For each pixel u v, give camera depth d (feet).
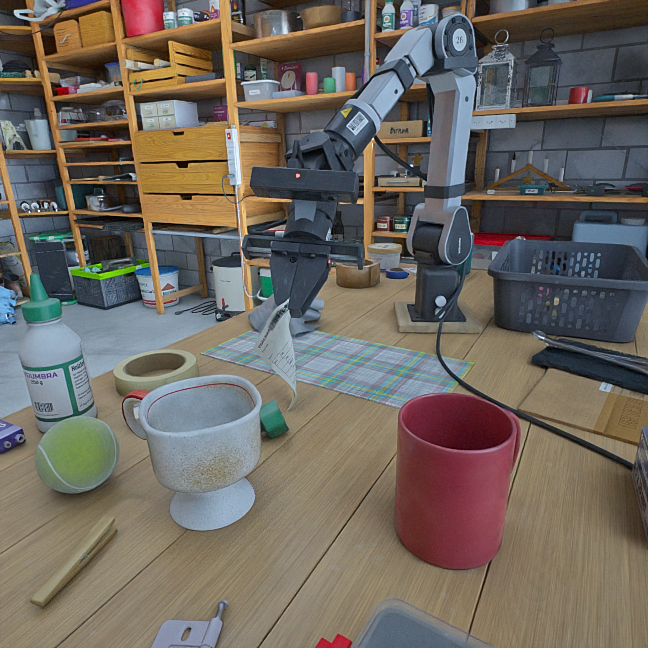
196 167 9.400
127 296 12.299
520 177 8.100
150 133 9.738
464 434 1.226
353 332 2.556
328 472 1.416
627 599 0.990
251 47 8.266
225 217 9.418
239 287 10.316
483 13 7.643
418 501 1.055
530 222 8.237
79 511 1.282
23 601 1.021
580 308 2.815
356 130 2.001
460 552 1.051
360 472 1.413
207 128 8.973
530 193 6.776
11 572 1.094
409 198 9.187
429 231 2.508
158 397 1.270
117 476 1.426
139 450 1.549
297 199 1.823
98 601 1.016
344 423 1.677
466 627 0.940
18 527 1.231
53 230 14.289
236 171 8.833
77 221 11.798
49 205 12.182
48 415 1.617
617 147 7.260
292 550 1.136
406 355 2.229
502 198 6.775
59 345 1.571
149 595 1.027
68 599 1.023
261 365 2.160
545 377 1.956
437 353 2.215
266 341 1.747
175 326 10.514
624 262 3.017
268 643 0.918
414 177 7.475
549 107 6.155
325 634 0.933
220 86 8.998
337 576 1.062
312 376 2.037
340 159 1.980
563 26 6.602
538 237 7.487
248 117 10.452
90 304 12.078
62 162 11.528
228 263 10.289
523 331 2.507
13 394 7.549
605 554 1.102
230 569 1.088
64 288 12.307
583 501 1.272
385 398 1.835
